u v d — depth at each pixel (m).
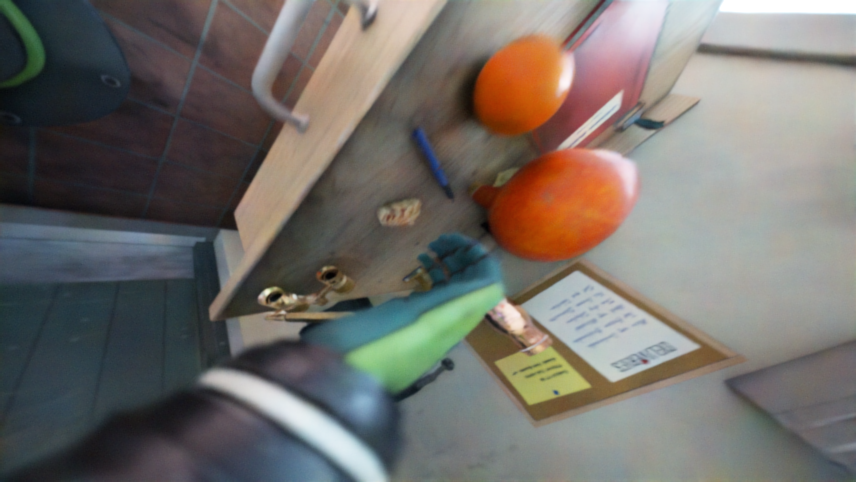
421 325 0.071
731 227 0.298
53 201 0.663
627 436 0.323
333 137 0.149
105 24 0.466
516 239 0.220
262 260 0.202
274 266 0.218
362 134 0.149
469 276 0.152
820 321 0.251
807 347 0.253
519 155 0.273
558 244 0.197
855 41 0.257
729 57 0.323
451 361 0.487
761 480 0.257
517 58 0.121
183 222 0.904
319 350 0.055
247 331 0.705
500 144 0.235
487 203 0.258
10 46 0.388
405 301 0.149
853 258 0.246
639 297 0.326
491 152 0.239
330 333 0.061
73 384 0.515
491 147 0.232
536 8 0.137
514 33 0.143
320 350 0.055
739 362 0.268
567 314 0.374
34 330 0.549
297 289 0.277
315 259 0.242
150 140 0.658
